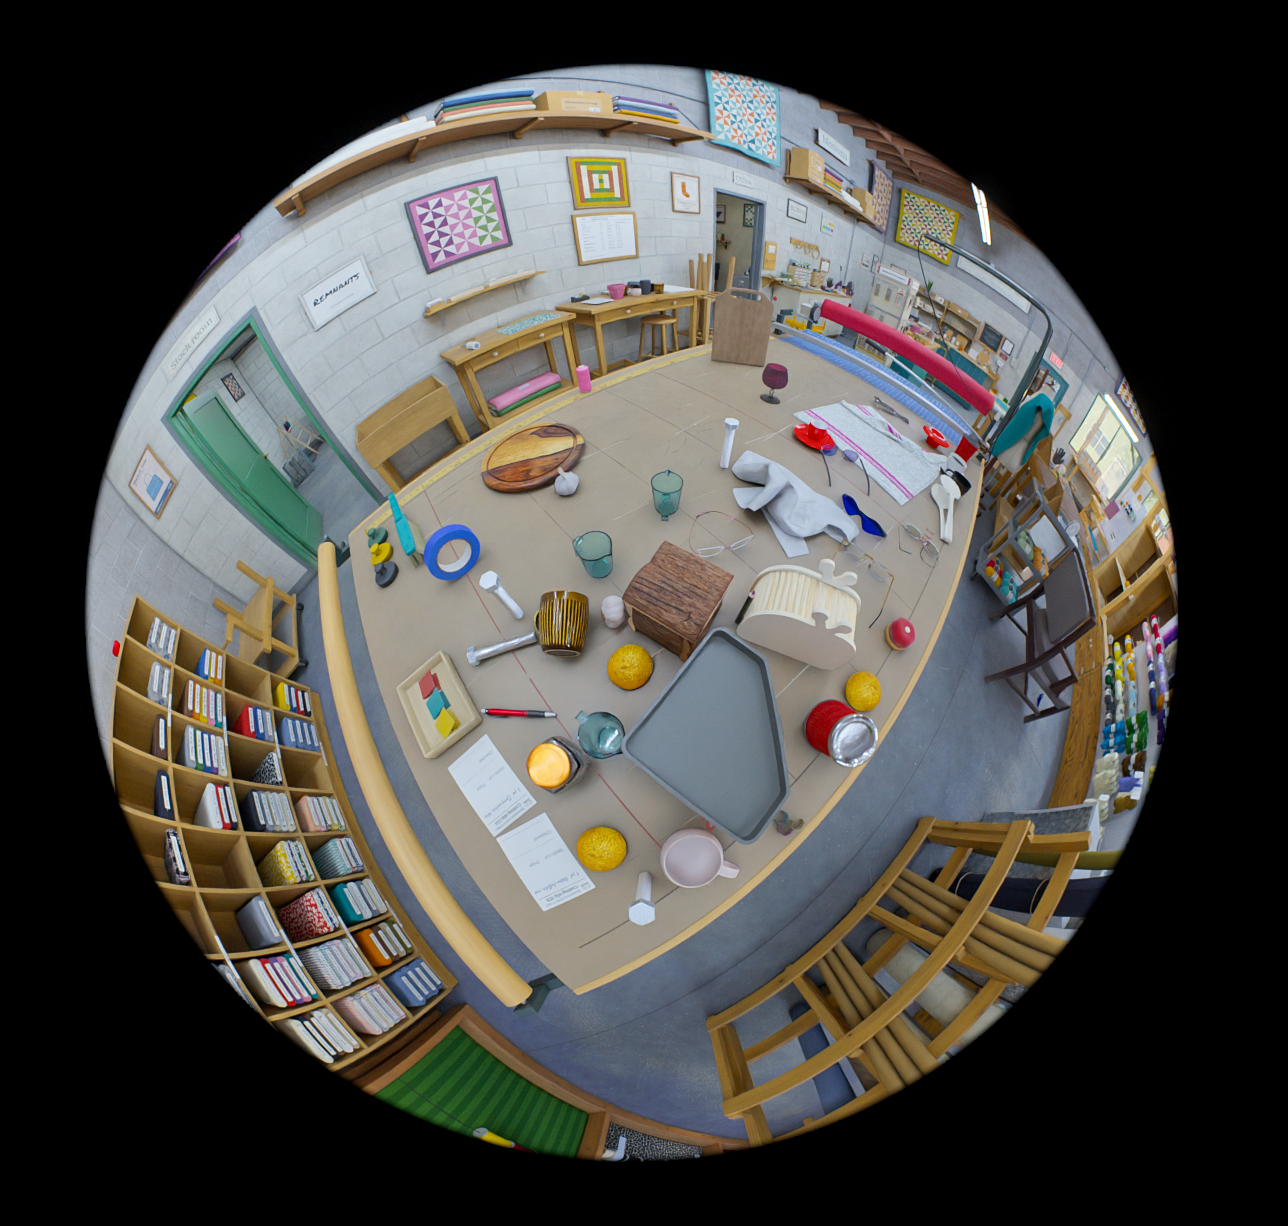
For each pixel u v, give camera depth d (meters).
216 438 0.695
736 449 0.759
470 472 0.804
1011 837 0.374
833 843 1.019
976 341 2.229
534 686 0.530
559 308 1.758
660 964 0.846
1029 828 0.321
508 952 0.874
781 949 0.812
